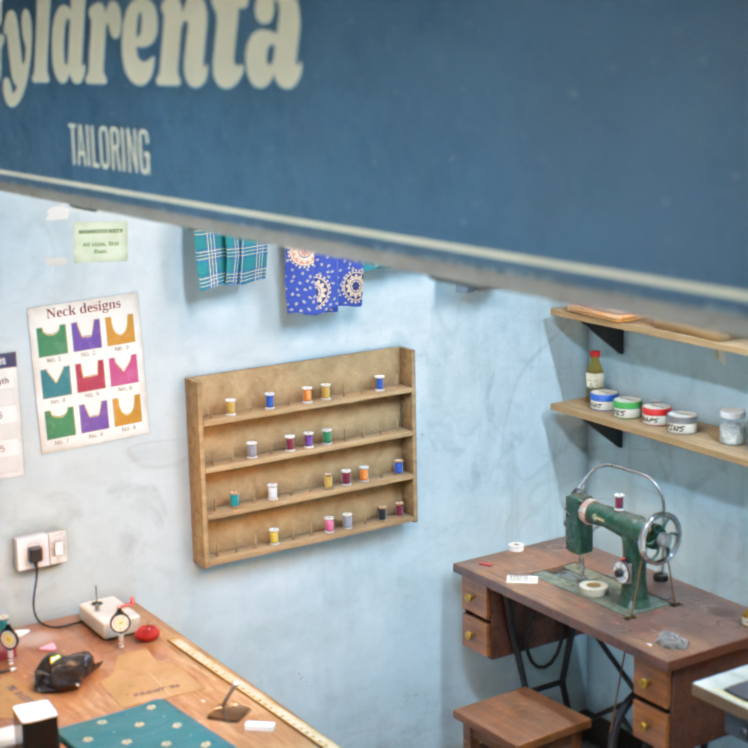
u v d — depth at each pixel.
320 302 4.133
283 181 1.644
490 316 4.592
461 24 1.340
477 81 1.331
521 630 4.581
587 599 4.271
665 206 1.153
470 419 4.612
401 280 4.393
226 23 1.708
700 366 4.417
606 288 1.222
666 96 1.137
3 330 3.767
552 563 4.568
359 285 4.198
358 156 1.510
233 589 4.249
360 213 1.520
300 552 4.352
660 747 3.916
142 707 3.368
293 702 4.422
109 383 3.942
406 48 1.416
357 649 4.517
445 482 4.598
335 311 4.158
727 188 1.097
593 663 5.011
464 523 4.664
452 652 4.719
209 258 3.938
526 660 4.893
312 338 4.260
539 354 4.720
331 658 4.471
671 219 1.149
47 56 2.177
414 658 4.641
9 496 3.845
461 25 1.340
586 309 4.502
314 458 4.313
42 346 3.827
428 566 4.614
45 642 3.779
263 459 4.148
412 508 4.462
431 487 4.572
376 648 4.555
